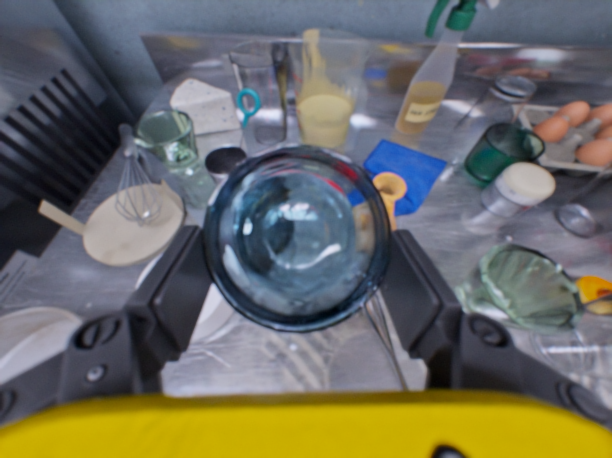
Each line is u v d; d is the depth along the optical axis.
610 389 0.247
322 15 0.444
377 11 0.431
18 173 0.372
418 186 0.364
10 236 0.369
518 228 0.346
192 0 0.445
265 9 0.445
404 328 0.083
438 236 0.341
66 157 0.440
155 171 0.413
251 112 0.286
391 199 0.229
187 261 0.079
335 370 0.259
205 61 0.496
